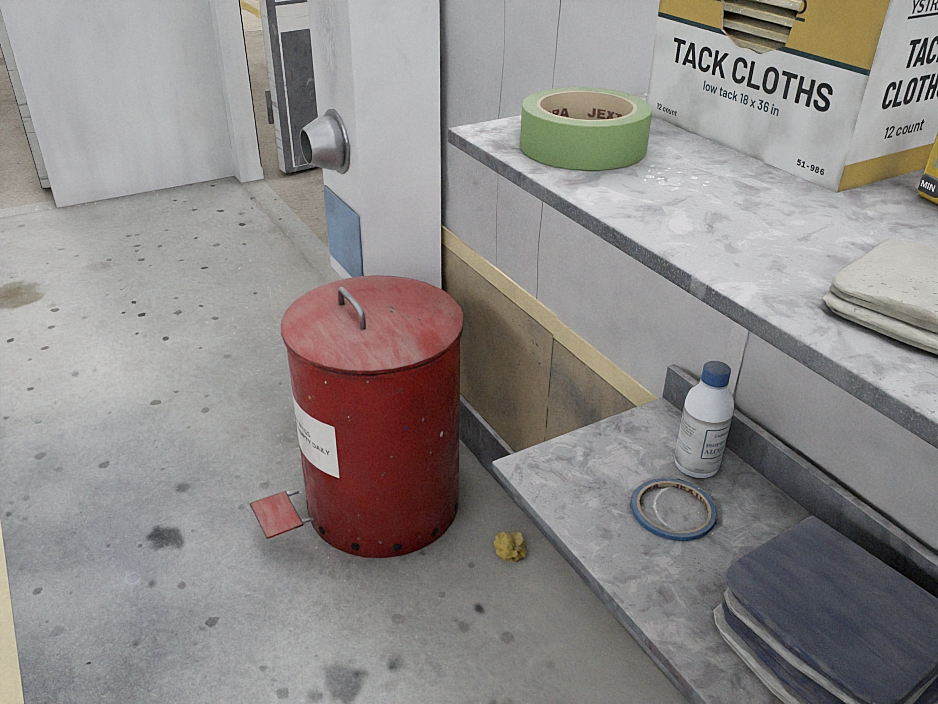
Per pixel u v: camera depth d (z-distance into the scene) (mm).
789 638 708
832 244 540
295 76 2900
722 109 689
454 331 1360
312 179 3043
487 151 683
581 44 1094
